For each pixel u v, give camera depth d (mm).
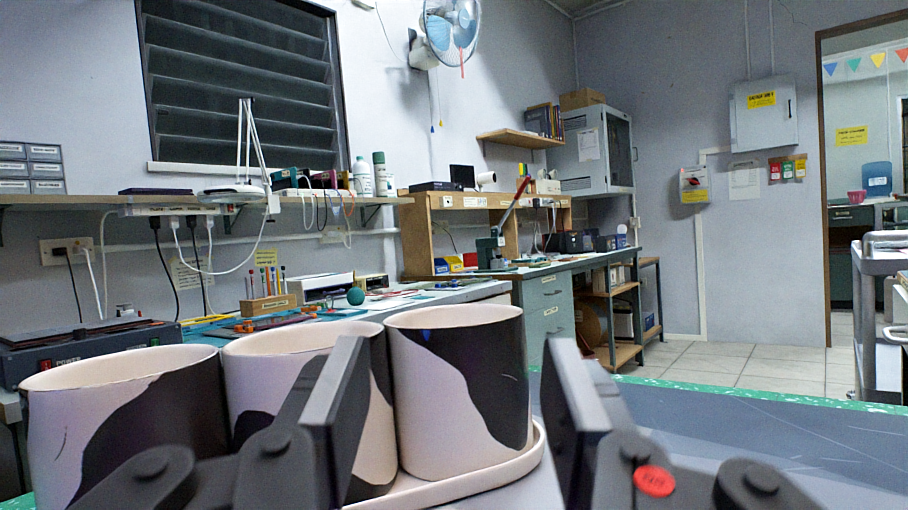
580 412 94
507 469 359
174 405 298
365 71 2183
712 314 3601
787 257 3275
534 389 579
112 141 1401
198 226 1591
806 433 404
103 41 1387
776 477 76
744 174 3377
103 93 1385
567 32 3902
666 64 3607
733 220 3450
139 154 1457
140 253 1454
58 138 1301
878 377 1299
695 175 3493
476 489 350
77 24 1338
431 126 2369
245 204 1552
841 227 4571
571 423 95
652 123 3714
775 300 3344
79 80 1340
